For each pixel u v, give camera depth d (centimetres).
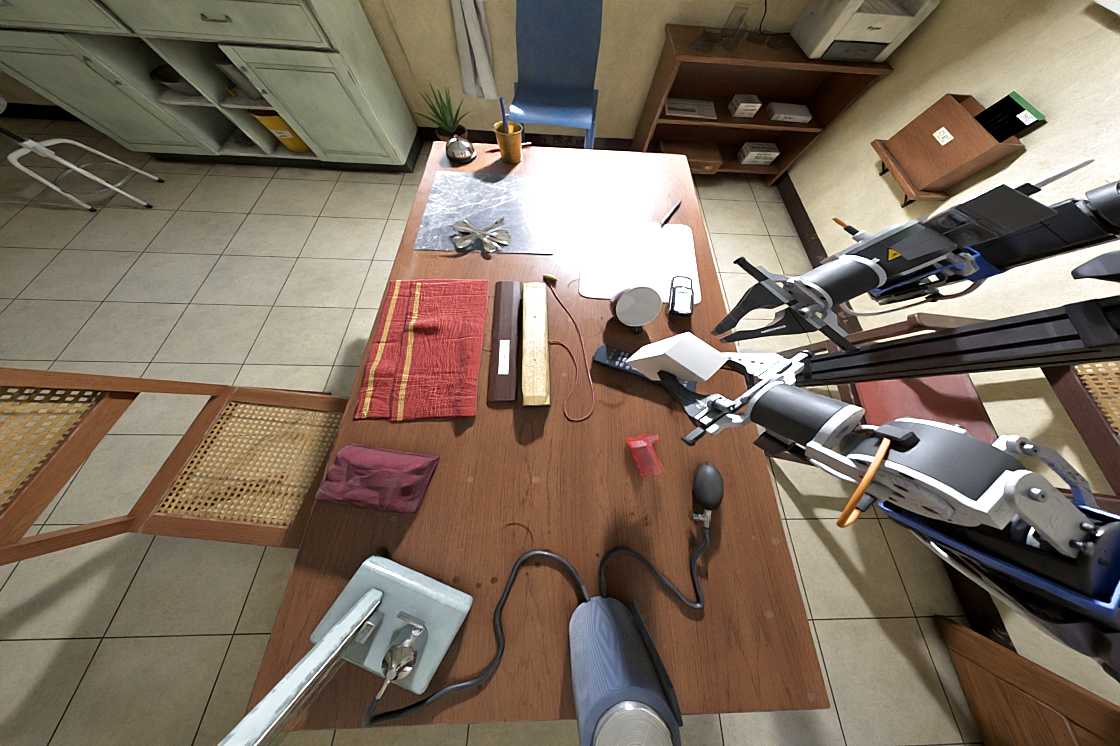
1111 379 75.4
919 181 107.6
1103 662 17.1
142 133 149.6
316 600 37.2
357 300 138.4
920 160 107.5
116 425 110.1
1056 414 83.3
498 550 40.4
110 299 131.7
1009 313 92.6
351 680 34.4
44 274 135.3
